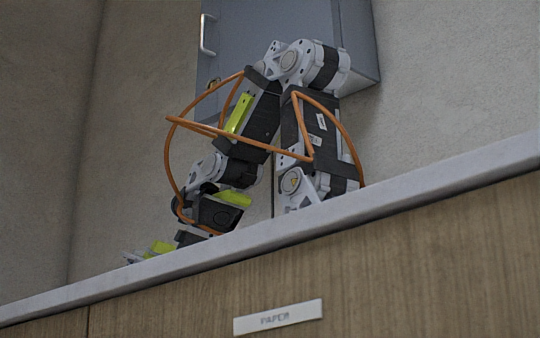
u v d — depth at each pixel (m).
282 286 0.790
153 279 0.927
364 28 1.385
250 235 0.836
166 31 1.910
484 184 0.689
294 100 1.113
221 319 0.829
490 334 0.614
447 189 0.698
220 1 1.591
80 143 1.963
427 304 0.667
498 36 1.214
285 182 1.073
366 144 1.315
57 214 1.831
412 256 0.698
